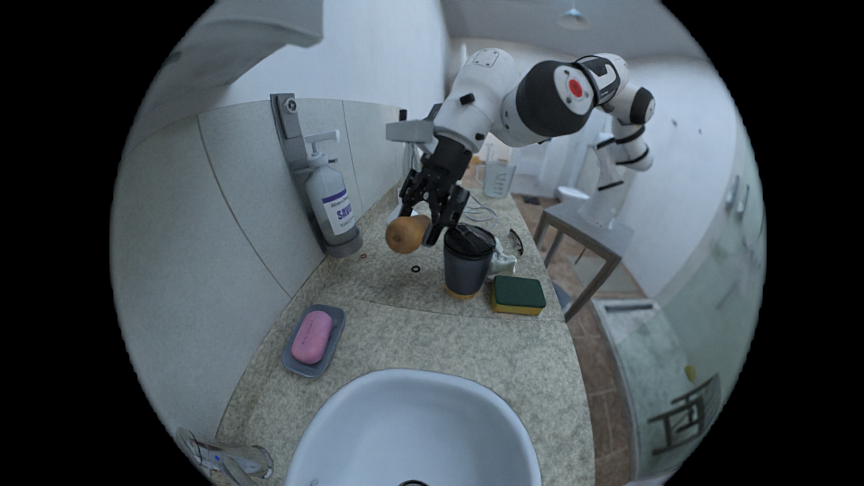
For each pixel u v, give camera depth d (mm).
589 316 1103
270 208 198
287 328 230
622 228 623
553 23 917
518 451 134
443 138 226
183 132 56
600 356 844
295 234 252
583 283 1368
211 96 73
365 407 221
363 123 396
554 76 128
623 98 230
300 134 213
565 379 193
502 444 168
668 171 899
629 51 732
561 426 142
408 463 185
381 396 235
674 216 886
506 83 204
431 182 254
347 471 150
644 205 1267
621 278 1375
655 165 1051
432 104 1222
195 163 82
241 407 111
